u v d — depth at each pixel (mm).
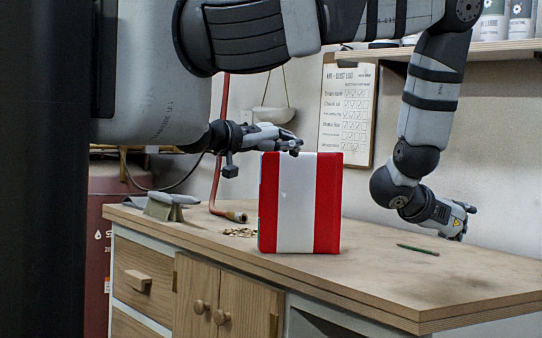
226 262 1470
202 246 1550
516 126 1539
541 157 1490
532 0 1383
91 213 2423
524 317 1191
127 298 1941
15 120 819
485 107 1605
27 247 817
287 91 2210
